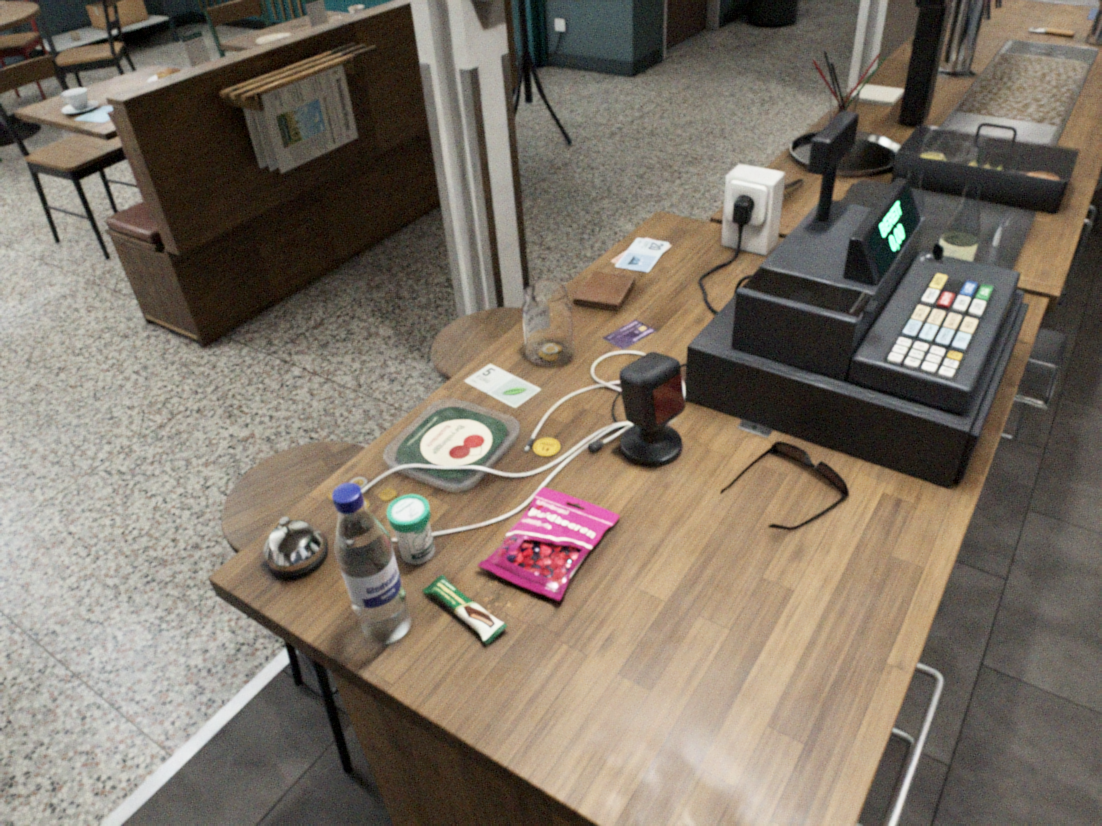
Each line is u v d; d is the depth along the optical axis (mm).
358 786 1783
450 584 1014
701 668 921
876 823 1657
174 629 2147
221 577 1067
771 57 5882
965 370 1080
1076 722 1799
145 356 3205
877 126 2199
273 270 3397
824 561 1032
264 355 3160
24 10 5164
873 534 1063
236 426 2819
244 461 2670
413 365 3049
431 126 2007
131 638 2131
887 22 4595
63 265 3886
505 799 896
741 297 1167
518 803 880
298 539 1050
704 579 1021
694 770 828
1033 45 2767
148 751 1873
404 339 3192
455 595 999
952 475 1103
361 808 1744
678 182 4221
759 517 1098
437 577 1034
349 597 1030
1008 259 1576
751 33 6423
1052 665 1915
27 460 2736
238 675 2025
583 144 4716
